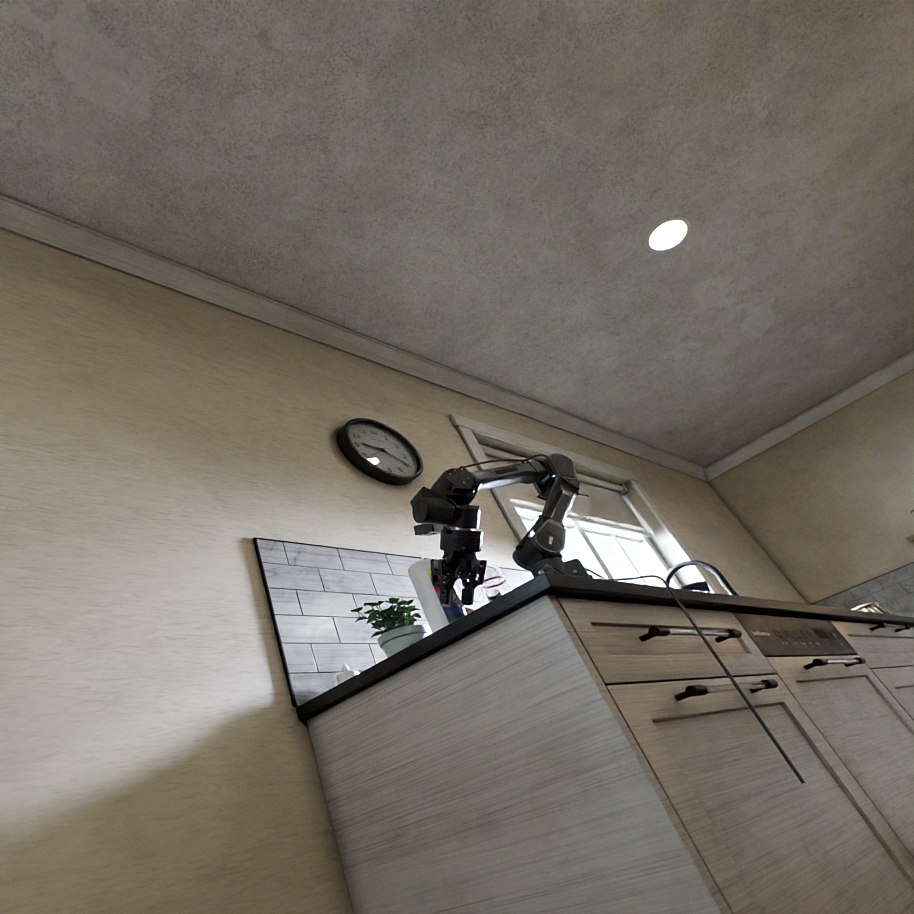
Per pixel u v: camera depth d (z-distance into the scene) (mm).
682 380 3549
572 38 1866
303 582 1563
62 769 996
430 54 1805
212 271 2216
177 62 1667
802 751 1181
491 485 1380
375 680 1194
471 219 2305
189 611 1326
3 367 1484
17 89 1628
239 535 1557
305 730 1294
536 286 2665
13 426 1387
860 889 975
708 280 2905
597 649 990
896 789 1314
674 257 2726
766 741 1126
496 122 2022
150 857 984
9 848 892
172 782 1077
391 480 2094
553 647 985
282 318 2415
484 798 995
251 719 1241
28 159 1771
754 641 1396
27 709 1025
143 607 1271
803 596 4024
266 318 2367
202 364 1955
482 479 1343
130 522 1393
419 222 2260
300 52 1719
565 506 1380
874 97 2301
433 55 1809
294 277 2322
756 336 3372
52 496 1323
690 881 781
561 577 1033
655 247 2641
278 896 1052
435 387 2889
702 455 4408
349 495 1936
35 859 901
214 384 1921
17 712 1014
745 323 3251
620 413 3676
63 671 1097
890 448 3924
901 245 3043
